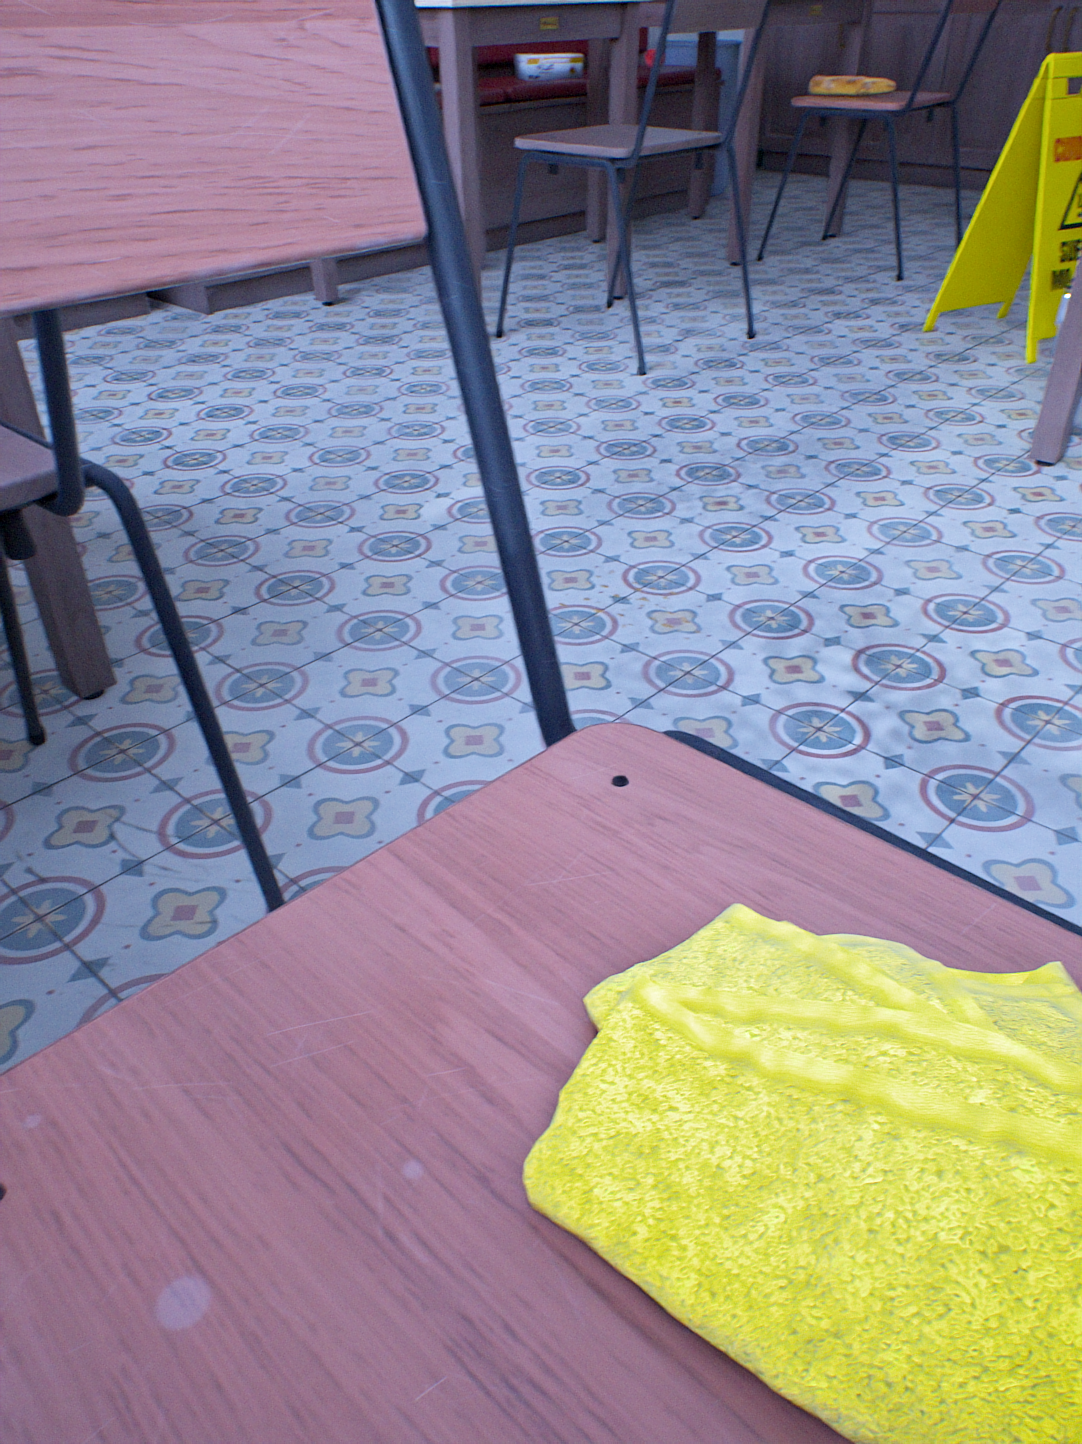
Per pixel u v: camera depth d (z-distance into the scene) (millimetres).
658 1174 296
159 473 2049
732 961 359
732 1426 267
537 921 410
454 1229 309
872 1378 248
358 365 2627
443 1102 344
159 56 361
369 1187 320
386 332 2877
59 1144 334
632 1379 276
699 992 341
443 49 2427
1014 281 2824
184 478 2027
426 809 1199
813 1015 315
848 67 3572
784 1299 266
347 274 3349
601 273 3438
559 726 533
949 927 405
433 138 433
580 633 1523
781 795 473
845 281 3297
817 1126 288
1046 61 2364
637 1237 285
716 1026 327
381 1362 280
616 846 446
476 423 476
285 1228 310
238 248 388
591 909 415
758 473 2015
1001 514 1844
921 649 1474
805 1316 261
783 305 3064
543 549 1753
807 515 1852
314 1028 369
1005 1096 272
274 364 2641
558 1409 270
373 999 380
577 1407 270
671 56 4351
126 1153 331
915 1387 242
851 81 3278
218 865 1126
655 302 3114
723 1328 269
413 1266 300
